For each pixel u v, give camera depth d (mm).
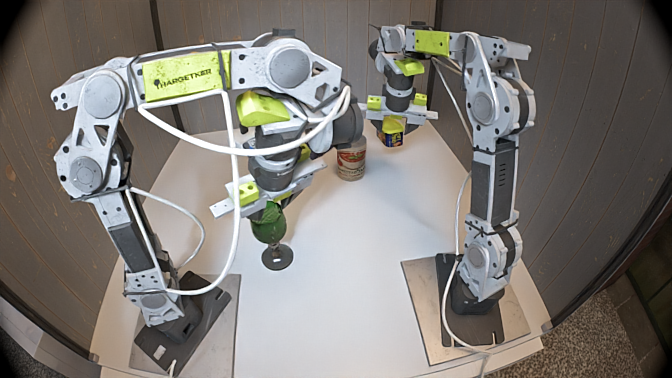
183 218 685
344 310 507
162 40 758
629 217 263
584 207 373
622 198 279
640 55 186
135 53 630
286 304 515
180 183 798
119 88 178
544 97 447
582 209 379
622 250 267
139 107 197
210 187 780
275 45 240
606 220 317
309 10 788
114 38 505
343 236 645
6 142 212
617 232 290
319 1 770
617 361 889
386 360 429
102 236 516
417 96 617
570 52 339
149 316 376
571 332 1155
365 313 501
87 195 216
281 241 634
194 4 701
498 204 374
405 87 547
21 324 528
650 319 982
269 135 302
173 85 210
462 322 454
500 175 357
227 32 796
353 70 951
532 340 422
